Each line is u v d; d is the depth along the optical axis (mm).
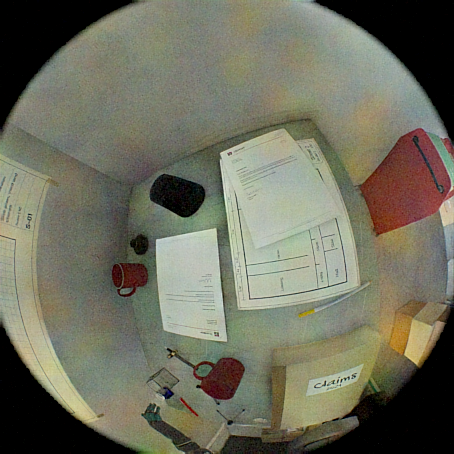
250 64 192
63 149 238
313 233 283
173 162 507
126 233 518
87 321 246
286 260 292
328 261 258
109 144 329
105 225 427
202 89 255
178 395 274
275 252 305
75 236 301
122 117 263
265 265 306
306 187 291
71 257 272
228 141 420
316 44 92
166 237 415
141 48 100
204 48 143
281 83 241
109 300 357
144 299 404
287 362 182
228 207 368
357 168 648
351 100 231
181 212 392
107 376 185
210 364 269
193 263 365
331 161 294
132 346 350
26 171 111
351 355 127
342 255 248
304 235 289
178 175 459
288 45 122
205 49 146
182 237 394
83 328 221
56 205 240
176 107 292
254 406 195
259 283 301
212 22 74
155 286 397
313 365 153
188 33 96
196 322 325
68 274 246
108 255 413
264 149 350
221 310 312
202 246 367
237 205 360
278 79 229
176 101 274
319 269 262
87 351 187
